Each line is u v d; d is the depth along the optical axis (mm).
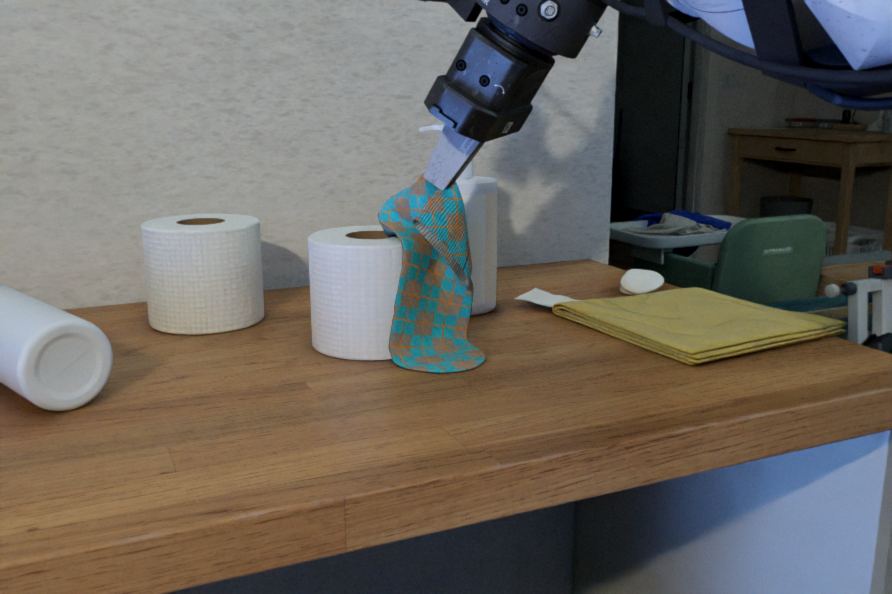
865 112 4415
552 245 1138
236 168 951
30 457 539
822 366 708
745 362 719
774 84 4738
